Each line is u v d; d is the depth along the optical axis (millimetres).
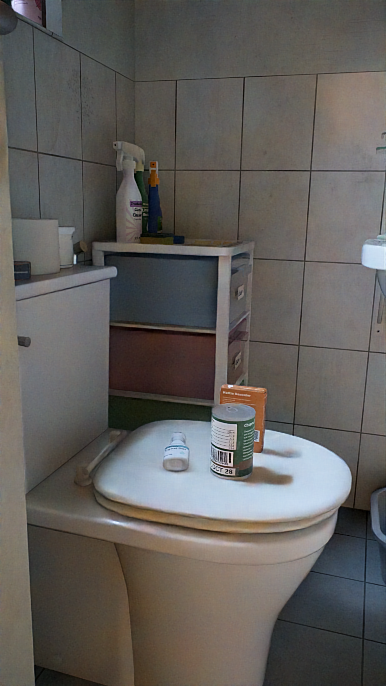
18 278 939
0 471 539
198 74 1605
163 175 1698
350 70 1488
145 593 968
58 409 1044
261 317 1702
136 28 1629
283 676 1108
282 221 1623
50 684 1076
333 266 1608
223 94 1597
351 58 1482
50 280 966
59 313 1010
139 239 1474
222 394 1047
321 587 1374
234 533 875
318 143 1550
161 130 1671
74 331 1070
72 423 1102
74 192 1391
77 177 1398
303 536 873
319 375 1687
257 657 1004
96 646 1071
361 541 1570
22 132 1169
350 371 1657
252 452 956
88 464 1020
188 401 1451
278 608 956
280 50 1528
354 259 1587
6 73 1103
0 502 544
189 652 983
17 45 1128
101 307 1168
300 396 1718
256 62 1553
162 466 989
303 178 1581
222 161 1637
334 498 907
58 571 1100
